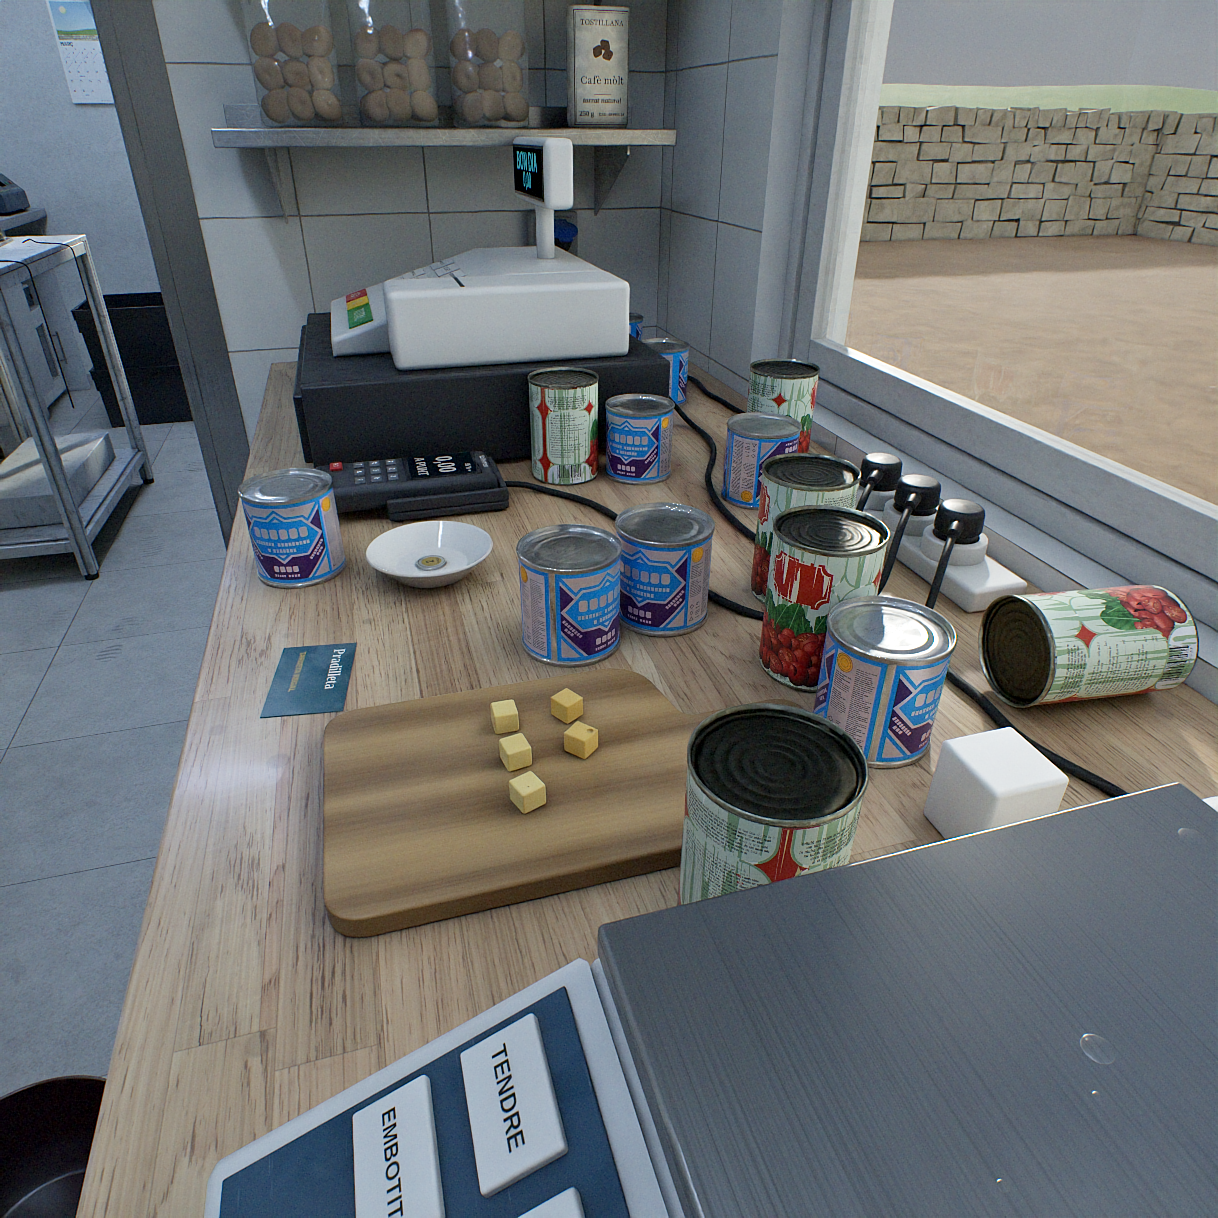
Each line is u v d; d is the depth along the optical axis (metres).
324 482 0.701
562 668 0.596
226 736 0.527
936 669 0.473
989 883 0.266
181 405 3.932
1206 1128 0.200
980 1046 0.218
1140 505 0.656
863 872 0.270
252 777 0.494
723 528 0.804
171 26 1.122
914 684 0.473
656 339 1.168
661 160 1.387
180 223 1.234
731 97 1.122
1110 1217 0.183
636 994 0.232
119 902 1.510
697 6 1.181
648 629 0.632
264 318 1.333
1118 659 0.520
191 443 3.701
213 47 1.146
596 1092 0.228
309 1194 0.239
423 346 0.892
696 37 1.199
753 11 1.034
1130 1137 0.198
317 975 0.379
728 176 1.165
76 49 3.768
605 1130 0.218
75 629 2.330
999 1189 0.188
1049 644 0.512
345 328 0.973
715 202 1.217
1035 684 0.534
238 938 0.396
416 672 0.590
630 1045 0.228
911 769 0.503
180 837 0.452
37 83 3.796
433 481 0.812
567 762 0.485
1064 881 0.267
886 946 0.245
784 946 0.245
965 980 0.236
